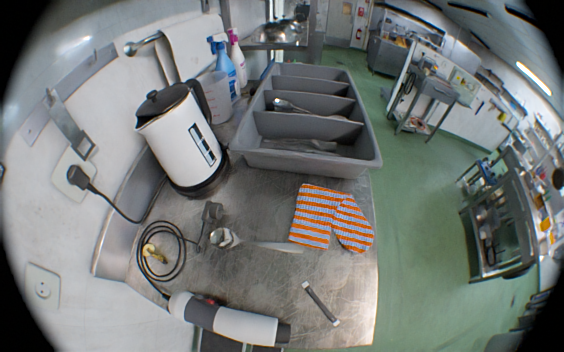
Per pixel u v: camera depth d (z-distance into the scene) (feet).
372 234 0.994
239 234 1.030
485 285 1.949
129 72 0.723
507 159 2.385
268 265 0.920
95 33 0.278
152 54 0.875
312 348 0.596
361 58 12.768
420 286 2.780
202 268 0.876
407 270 3.118
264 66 4.445
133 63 0.725
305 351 2.165
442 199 4.278
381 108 7.255
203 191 1.159
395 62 8.622
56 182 0.274
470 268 2.612
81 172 0.437
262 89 1.544
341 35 13.918
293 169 1.244
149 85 0.976
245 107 1.854
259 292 0.818
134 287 0.689
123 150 0.856
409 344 1.814
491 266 1.861
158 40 0.780
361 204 1.163
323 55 12.069
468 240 3.222
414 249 3.428
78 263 0.350
